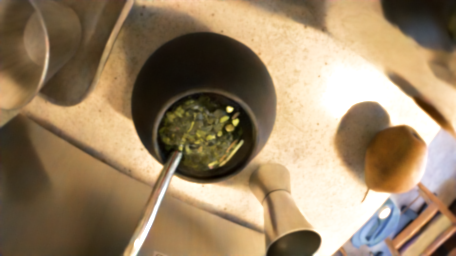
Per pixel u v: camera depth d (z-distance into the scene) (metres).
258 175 0.246
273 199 0.215
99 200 0.181
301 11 0.198
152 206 0.123
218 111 0.133
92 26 0.189
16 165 0.151
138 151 0.236
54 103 0.193
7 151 0.153
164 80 0.138
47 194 0.153
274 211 0.200
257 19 0.199
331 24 0.153
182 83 0.132
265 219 0.204
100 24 0.186
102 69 0.188
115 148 0.233
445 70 0.051
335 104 0.233
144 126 0.146
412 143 0.195
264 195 0.229
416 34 0.058
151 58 0.156
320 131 0.243
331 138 0.247
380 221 1.085
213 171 0.147
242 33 0.203
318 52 0.213
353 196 0.281
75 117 0.218
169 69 0.140
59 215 0.146
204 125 0.135
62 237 0.135
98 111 0.218
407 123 0.249
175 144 0.139
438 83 0.059
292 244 0.205
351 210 0.290
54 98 0.192
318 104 0.232
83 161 0.203
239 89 0.135
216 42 0.149
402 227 1.696
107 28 0.182
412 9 0.053
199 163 0.144
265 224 0.200
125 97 0.216
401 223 1.671
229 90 0.129
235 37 0.204
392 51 0.082
